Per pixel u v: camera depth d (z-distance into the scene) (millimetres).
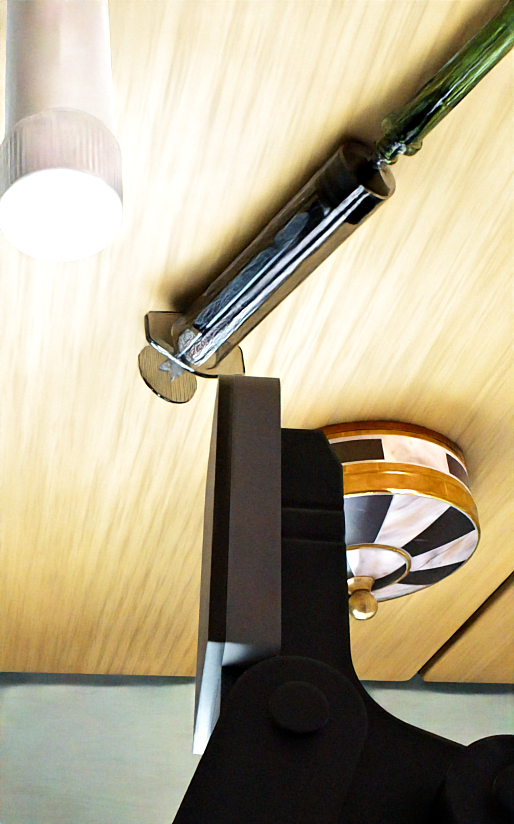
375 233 243
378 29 199
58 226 159
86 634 428
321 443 121
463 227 242
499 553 374
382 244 246
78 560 375
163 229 241
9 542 364
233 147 222
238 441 116
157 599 402
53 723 529
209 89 210
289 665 99
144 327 270
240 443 116
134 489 336
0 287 257
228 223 240
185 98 212
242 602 104
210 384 290
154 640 434
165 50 202
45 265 251
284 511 116
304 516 115
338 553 112
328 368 285
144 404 298
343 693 97
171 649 442
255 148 222
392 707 547
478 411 302
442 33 200
